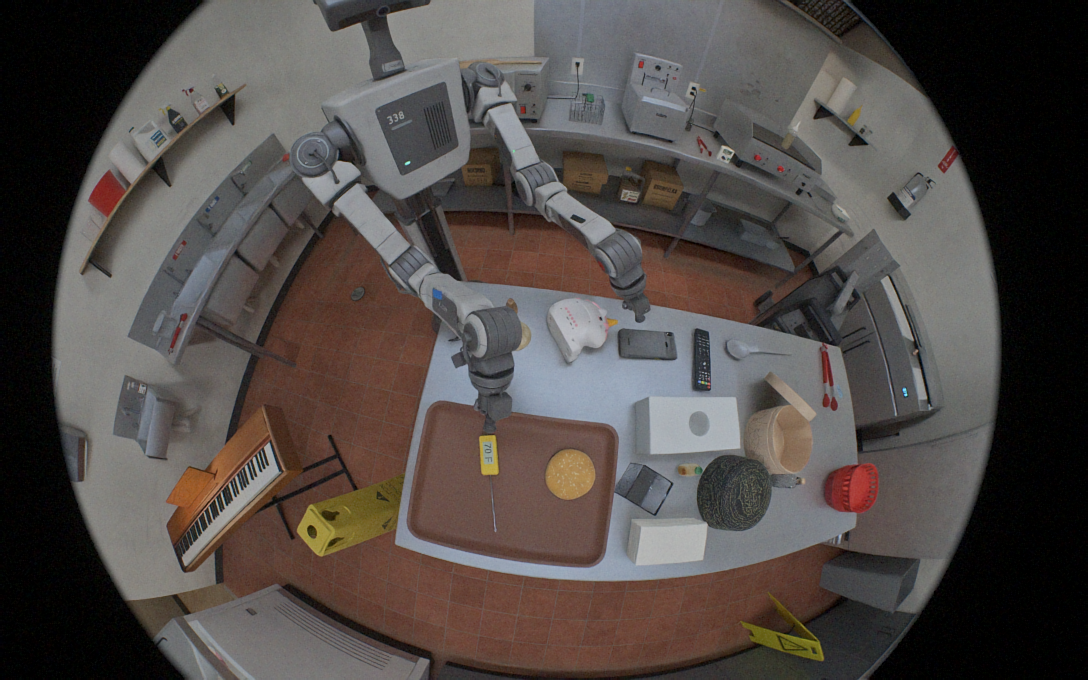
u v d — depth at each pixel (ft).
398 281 1.600
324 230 6.925
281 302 5.798
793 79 2.108
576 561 1.288
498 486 1.523
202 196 2.605
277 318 5.645
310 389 4.864
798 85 2.154
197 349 3.278
